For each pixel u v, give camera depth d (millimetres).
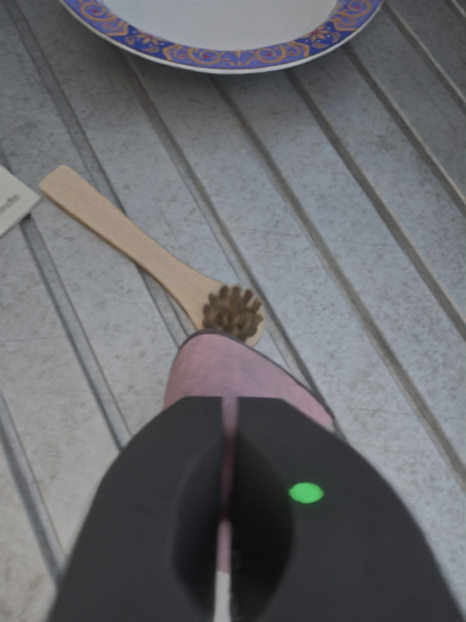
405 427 274
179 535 90
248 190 316
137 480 90
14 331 273
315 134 335
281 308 291
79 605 65
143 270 290
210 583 126
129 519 80
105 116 324
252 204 312
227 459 141
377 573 72
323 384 278
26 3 350
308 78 350
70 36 344
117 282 287
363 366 284
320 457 101
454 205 326
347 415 274
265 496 103
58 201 288
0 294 279
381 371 284
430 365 288
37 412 260
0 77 327
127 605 65
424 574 72
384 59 362
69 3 275
